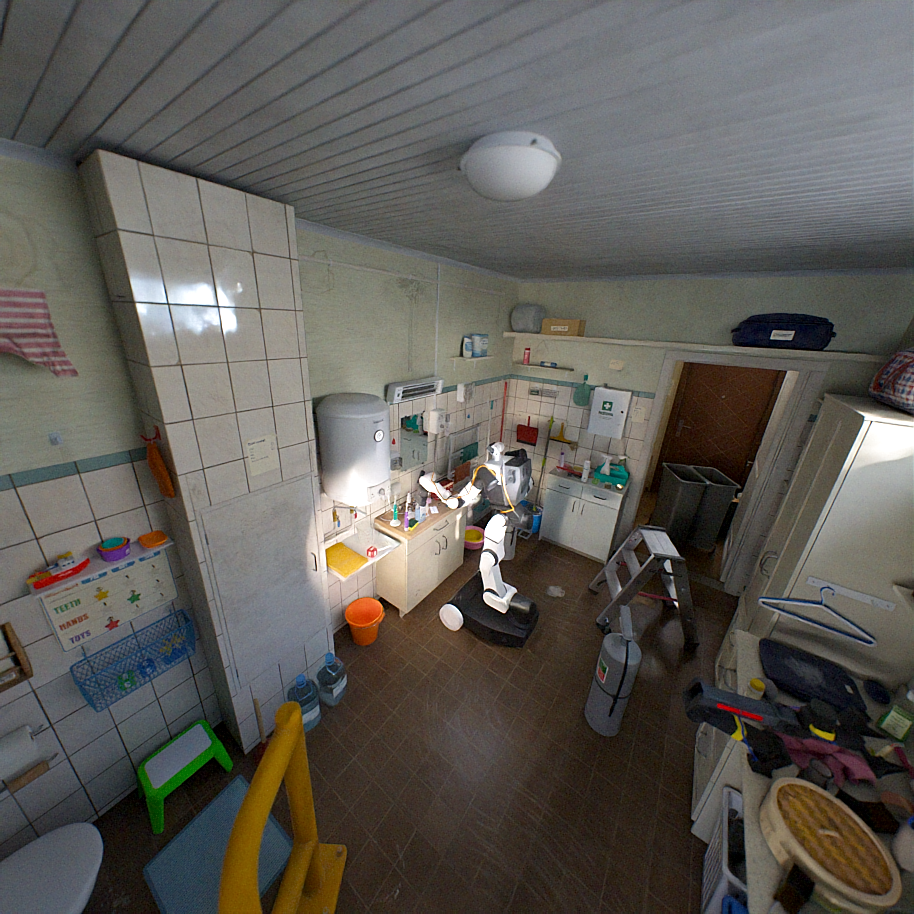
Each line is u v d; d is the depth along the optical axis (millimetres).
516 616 2595
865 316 2372
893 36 534
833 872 913
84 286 1221
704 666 2544
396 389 2413
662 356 3117
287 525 1780
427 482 2386
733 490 3455
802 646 1639
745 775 1191
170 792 1628
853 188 1082
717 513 3561
